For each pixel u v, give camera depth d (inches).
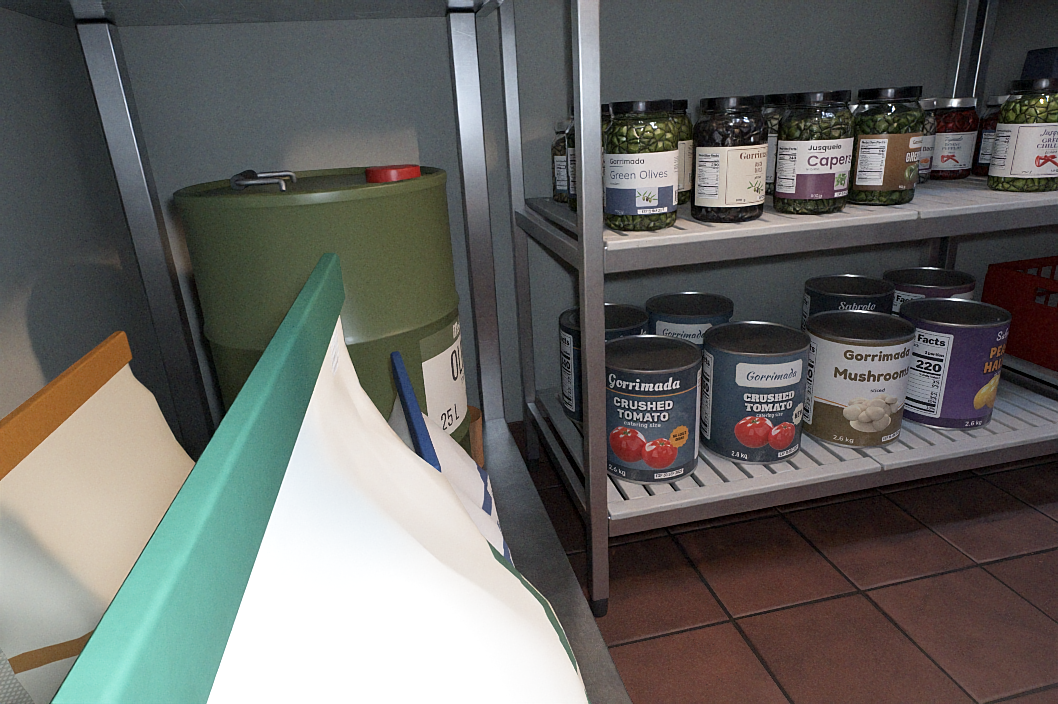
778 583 39.28
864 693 31.75
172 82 39.58
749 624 36.31
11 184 29.12
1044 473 48.65
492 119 44.31
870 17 47.81
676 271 50.93
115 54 35.62
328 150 42.69
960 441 40.36
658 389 35.63
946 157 42.92
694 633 35.93
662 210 31.81
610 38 44.30
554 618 11.83
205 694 4.22
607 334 42.31
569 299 49.72
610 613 37.68
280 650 5.92
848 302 46.60
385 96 42.40
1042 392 48.14
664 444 36.81
